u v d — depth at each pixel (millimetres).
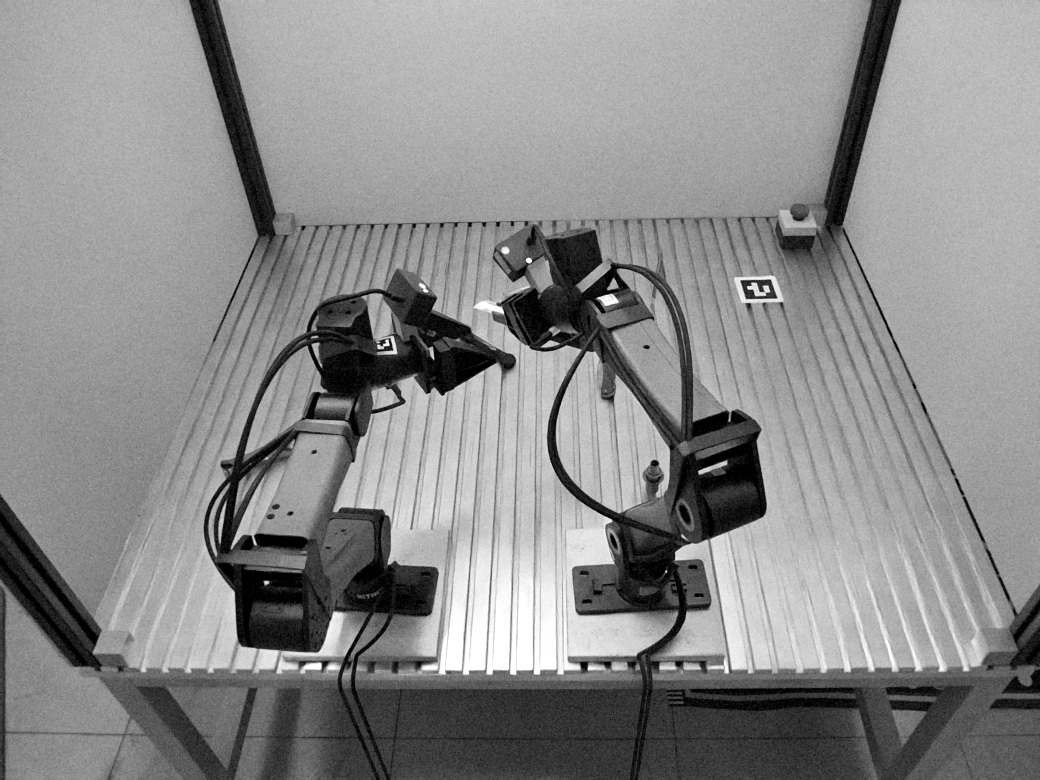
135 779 1736
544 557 1246
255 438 1439
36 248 1069
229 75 1626
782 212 1794
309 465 926
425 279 1751
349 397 995
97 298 1215
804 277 1723
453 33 1604
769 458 1385
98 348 1216
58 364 1116
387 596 1173
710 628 1136
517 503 1335
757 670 1109
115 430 1261
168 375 1440
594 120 1725
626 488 1335
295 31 1604
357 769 1741
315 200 1868
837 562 1222
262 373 1558
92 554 1192
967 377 1288
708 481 845
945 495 1307
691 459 809
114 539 1253
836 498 1306
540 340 1080
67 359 1137
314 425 959
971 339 1274
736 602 1181
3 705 1846
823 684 1156
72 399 1148
